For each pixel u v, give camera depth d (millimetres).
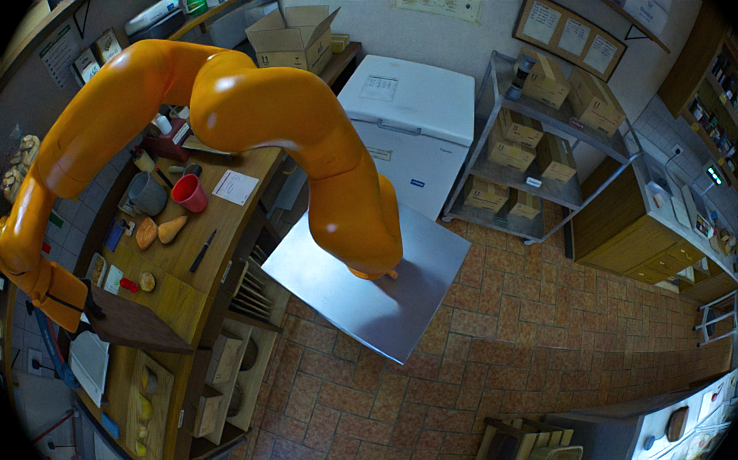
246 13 979
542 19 804
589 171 1505
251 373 1210
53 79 234
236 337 976
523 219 1647
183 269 664
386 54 1314
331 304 650
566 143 1218
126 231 684
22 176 181
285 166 965
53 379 274
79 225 541
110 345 508
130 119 138
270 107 188
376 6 1046
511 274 1627
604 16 605
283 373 1313
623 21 553
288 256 702
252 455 1033
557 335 1425
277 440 1109
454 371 1350
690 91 439
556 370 1313
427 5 975
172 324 585
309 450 1097
